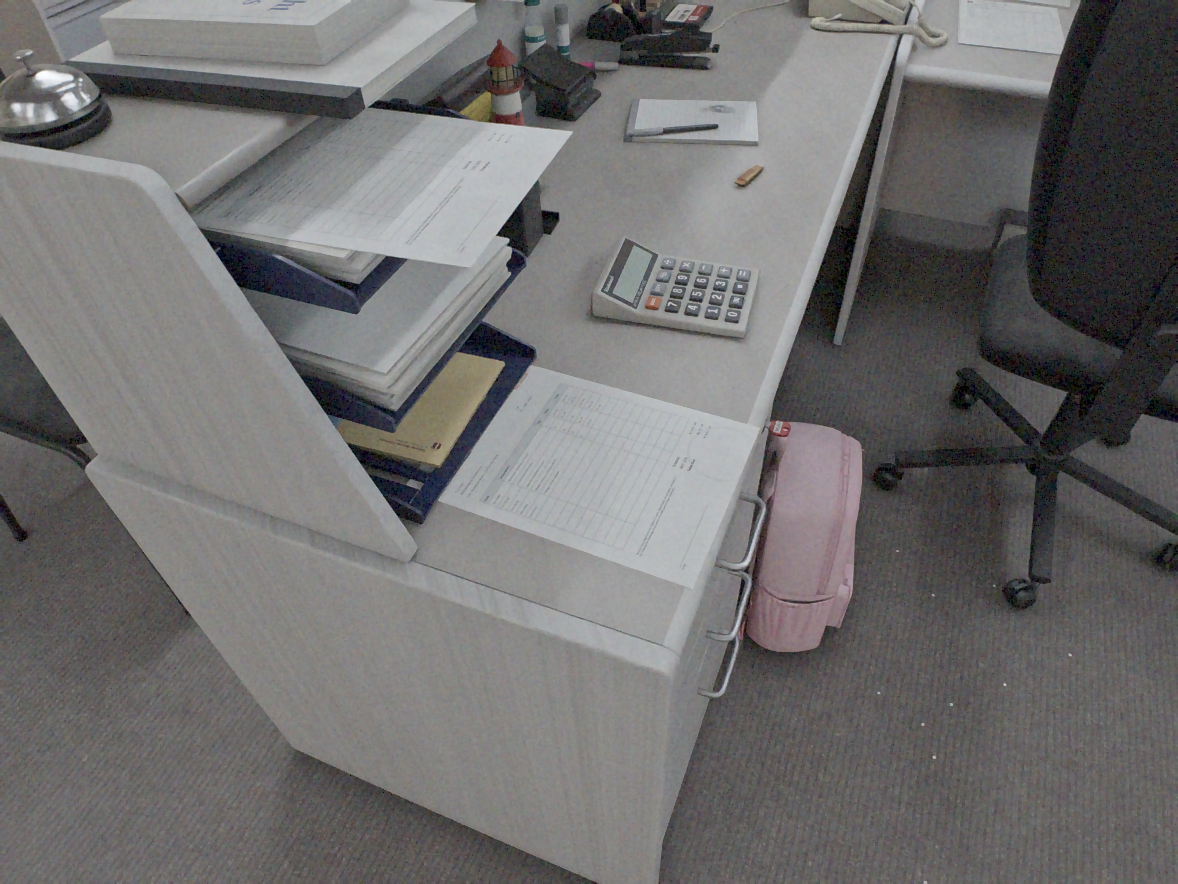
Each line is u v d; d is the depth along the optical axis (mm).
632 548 712
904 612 1485
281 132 572
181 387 646
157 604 1563
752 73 1436
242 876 1207
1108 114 918
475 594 684
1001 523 1618
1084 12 881
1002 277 1403
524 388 865
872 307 2132
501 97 1042
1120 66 878
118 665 1471
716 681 1407
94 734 1376
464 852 1223
